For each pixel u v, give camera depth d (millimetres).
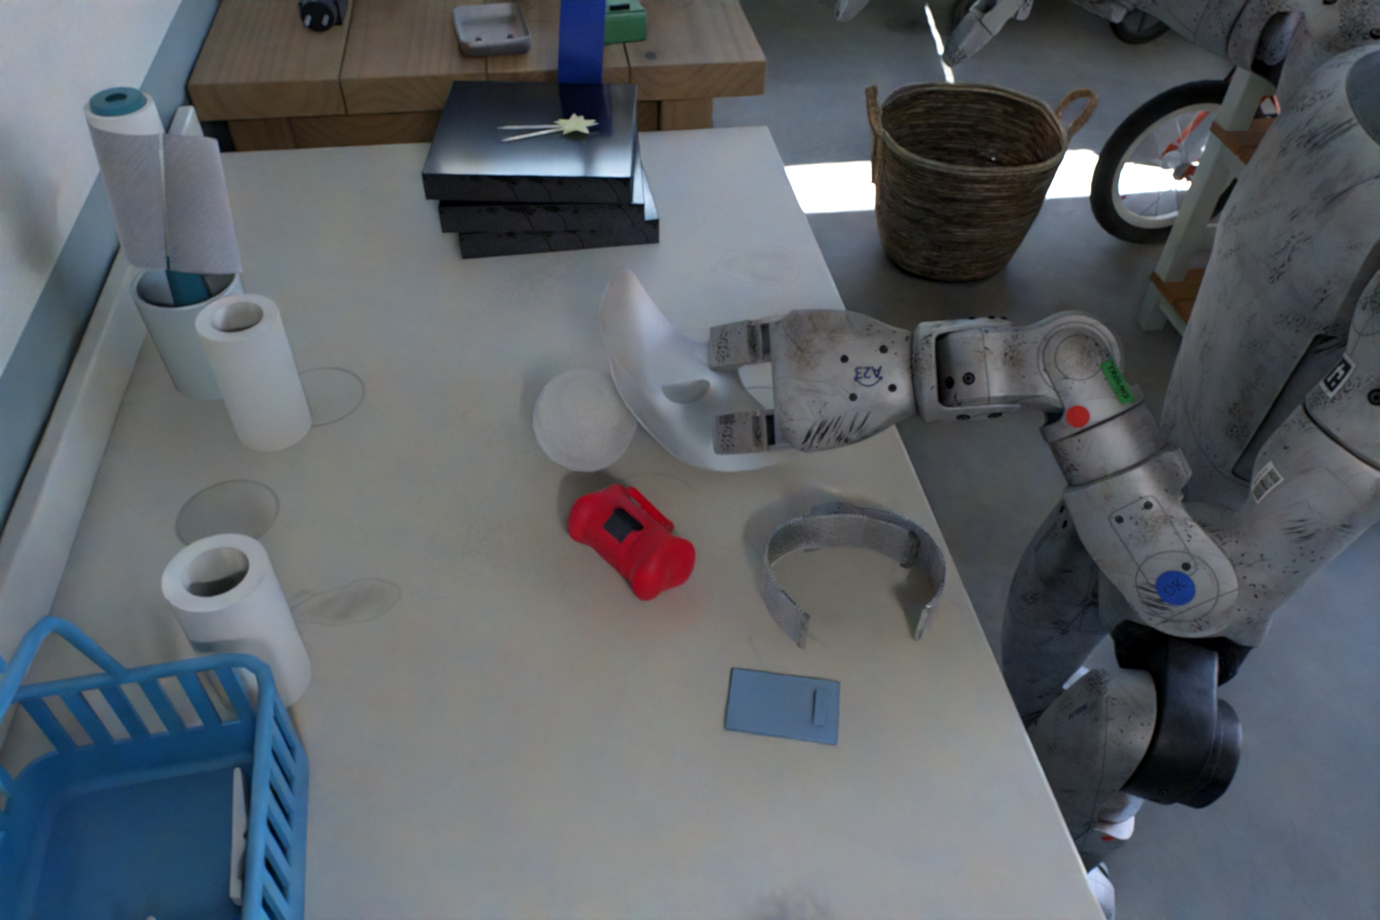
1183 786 781
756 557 695
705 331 866
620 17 1123
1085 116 2218
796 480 747
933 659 641
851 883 541
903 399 614
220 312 710
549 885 536
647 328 800
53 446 682
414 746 590
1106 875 1038
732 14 1208
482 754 588
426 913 524
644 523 657
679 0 1234
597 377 714
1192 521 574
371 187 1014
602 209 911
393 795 569
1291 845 1458
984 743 600
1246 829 1473
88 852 539
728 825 561
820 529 687
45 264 726
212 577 570
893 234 2344
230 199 993
